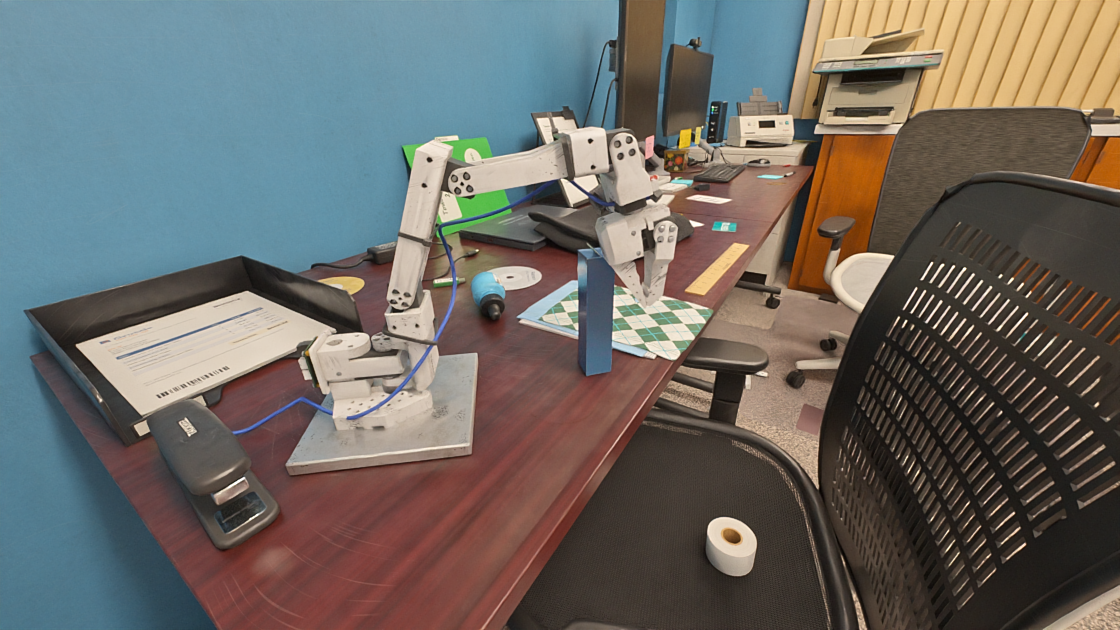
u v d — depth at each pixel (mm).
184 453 313
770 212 1196
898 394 564
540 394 466
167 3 622
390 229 1026
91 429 433
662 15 1464
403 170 1020
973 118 1401
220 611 270
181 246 699
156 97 635
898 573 518
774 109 2347
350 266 846
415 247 349
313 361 387
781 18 2469
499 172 332
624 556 673
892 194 1559
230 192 739
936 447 479
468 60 1110
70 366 421
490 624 262
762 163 2004
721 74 2744
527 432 412
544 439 402
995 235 477
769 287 2242
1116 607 919
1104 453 302
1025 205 451
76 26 557
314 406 417
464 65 1103
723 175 1709
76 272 606
